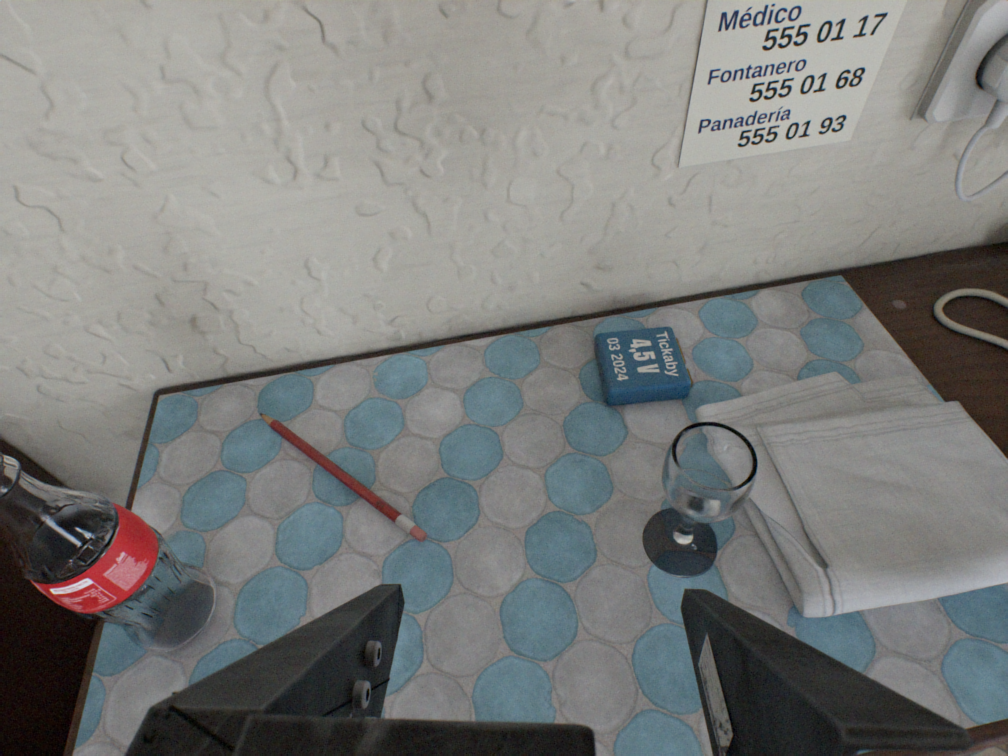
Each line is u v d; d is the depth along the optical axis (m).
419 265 0.447
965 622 0.340
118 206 0.369
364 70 0.335
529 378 0.474
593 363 0.479
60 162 0.343
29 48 0.298
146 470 0.442
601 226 0.450
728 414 0.433
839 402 0.435
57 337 0.437
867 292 0.512
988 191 0.448
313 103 0.344
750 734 0.126
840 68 0.385
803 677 0.109
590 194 0.426
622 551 0.380
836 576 0.343
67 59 0.305
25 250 0.380
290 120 0.349
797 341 0.480
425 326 0.497
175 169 0.358
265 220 0.395
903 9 0.364
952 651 0.331
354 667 0.140
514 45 0.339
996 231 0.535
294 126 0.352
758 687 0.122
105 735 0.331
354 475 0.428
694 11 0.343
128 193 0.364
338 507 0.412
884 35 0.373
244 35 0.311
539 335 0.503
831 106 0.405
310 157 0.368
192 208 0.379
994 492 0.383
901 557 0.351
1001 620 0.339
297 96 0.339
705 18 0.345
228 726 0.092
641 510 0.396
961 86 0.397
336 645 0.128
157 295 0.425
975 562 0.346
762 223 0.477
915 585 0.340
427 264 0.448
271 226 0.400
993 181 0.445
